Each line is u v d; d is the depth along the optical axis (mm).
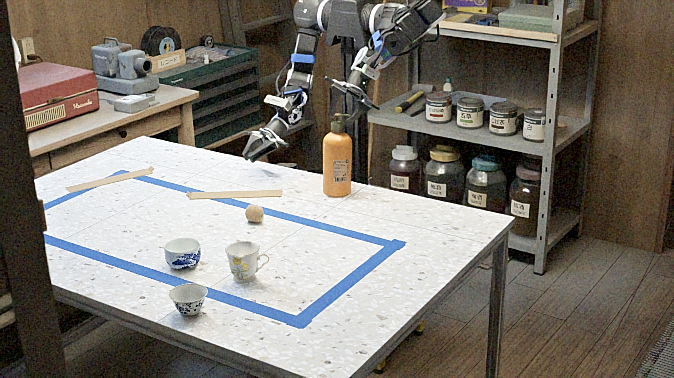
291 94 2608
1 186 617
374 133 4375
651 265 3595
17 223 635
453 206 2341
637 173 3633
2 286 638
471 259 2052
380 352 1714
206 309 1857
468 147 4079
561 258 3673
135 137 3181
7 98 606
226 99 3832
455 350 3039
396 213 2305
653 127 3528
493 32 3287
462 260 2046
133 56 3278
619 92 3564
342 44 2681
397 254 2082
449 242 2137
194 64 3736
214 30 4159
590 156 3733
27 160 631
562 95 3716
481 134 3515
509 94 3863
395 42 2367
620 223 3753
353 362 1661
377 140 4379
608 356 2980
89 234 2219
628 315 3229
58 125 2994
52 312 680
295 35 4363
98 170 2647
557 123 3306
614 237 3792
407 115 3768
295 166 3834
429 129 3620
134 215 2326
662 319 3196
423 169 4008
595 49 3546
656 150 3552
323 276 1986
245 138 4170
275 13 4375
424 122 3673
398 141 4305
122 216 2321
